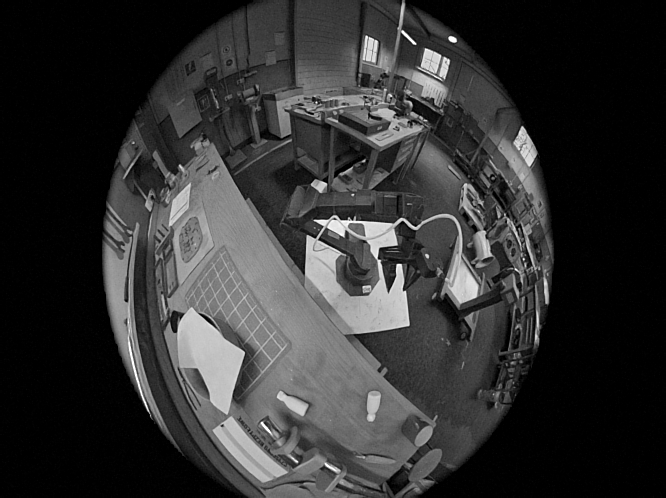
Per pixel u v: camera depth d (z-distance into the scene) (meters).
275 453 0.155
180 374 0.252
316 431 0.269
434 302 1.320
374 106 1.189
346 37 1.525
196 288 0.414
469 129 2.614
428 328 1.207
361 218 1.699
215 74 0.761
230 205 0.583
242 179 1.956
